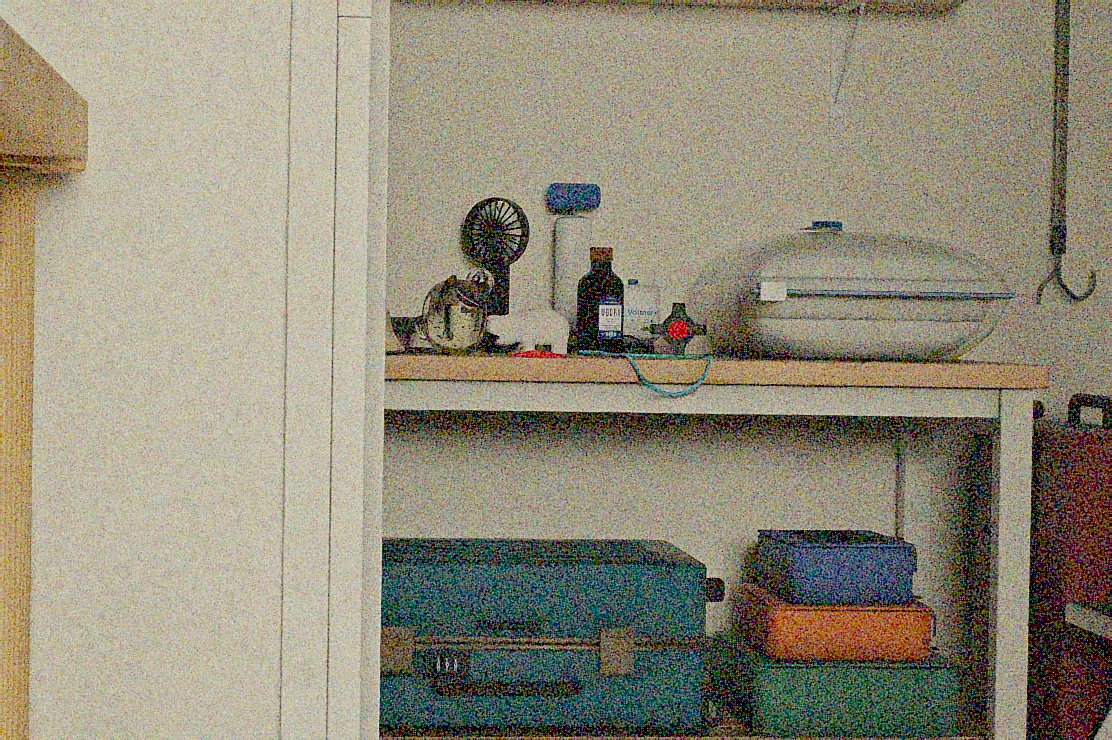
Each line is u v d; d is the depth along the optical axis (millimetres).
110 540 1368
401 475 3604
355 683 1377
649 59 3626
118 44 1363
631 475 3636
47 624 1366
